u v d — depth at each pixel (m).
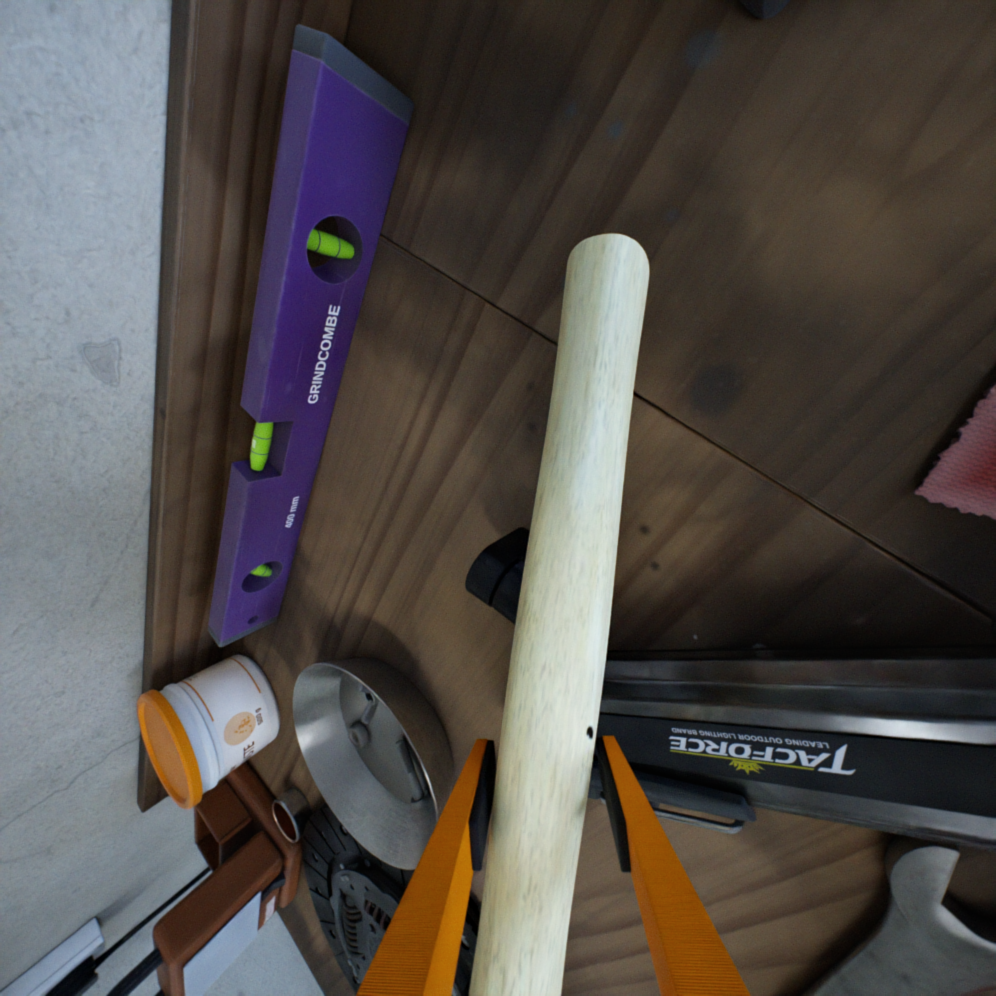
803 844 0.168
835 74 0.122
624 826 0.083
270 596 0.354
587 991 0.254
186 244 0.217
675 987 0.052
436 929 0.063
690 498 0.166
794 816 0.168
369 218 0.217
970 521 0.124
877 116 0.119
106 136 0.189
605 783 0.098
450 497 0.237
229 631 0.340
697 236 0.148
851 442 0.136
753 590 0.160
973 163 0.111
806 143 0.128
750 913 0.187
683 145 0.145
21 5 0.154
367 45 0.208
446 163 0.197
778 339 0.141
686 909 0.063
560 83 0.163
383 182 0.211
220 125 0.198
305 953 0.519
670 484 0.169
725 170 0.140
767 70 0.129
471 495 0.228
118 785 0.520
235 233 0.230
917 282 0.121
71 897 0.610
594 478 0.100
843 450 0.137
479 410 0.214
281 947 0.989
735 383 0.150
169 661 0.412
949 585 0.130
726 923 0.194
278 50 0.197
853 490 0.138
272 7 0.187
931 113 0.113
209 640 0.439
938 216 0.116
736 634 0.167
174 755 0.366
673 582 0.177
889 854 0.149
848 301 0.130
